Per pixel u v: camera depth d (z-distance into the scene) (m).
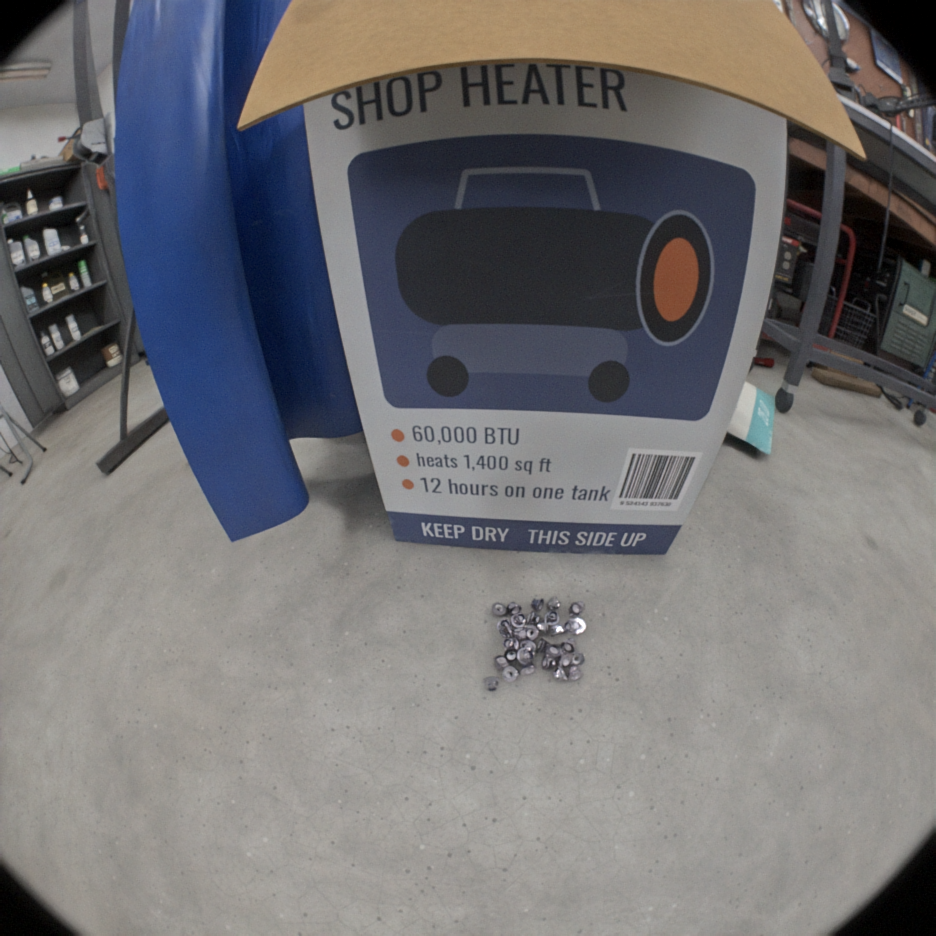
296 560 0.453
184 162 0.160
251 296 0.406
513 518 0.406
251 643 0.347
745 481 0.500
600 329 0.251
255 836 0.166
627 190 0.177
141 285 0.201
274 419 0.343
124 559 0.446
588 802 0.198
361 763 0.244
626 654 0.313
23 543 0.457
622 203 0.184
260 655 0.335
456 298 0.256
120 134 0.115
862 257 0.711
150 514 0.544
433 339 0.282
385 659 0.337
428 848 0.177
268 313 0.423
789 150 0.445
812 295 0.486
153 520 0.529
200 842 0.143
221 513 0.342
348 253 0.241
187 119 0.137
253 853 0.150
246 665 0.322
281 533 0.497
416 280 0.251
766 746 0.183
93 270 1.464
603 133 0.153
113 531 0.504
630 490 0.350
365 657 0.339
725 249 0.182
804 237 0.678
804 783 0.129
